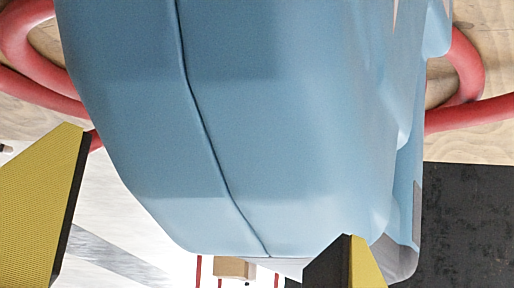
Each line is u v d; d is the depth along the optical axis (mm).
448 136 700
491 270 1996
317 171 212
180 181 218
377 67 232
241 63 191
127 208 5855
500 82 570
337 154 211
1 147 708
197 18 189
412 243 345
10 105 652
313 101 198
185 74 195
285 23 188
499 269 1998
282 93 195
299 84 194
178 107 200
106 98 200
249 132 204
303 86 194
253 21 188
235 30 189
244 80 193
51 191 156
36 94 586
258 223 232
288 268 275
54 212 154
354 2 204
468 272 1991
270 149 207
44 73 541
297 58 191
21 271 144
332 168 213
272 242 243
